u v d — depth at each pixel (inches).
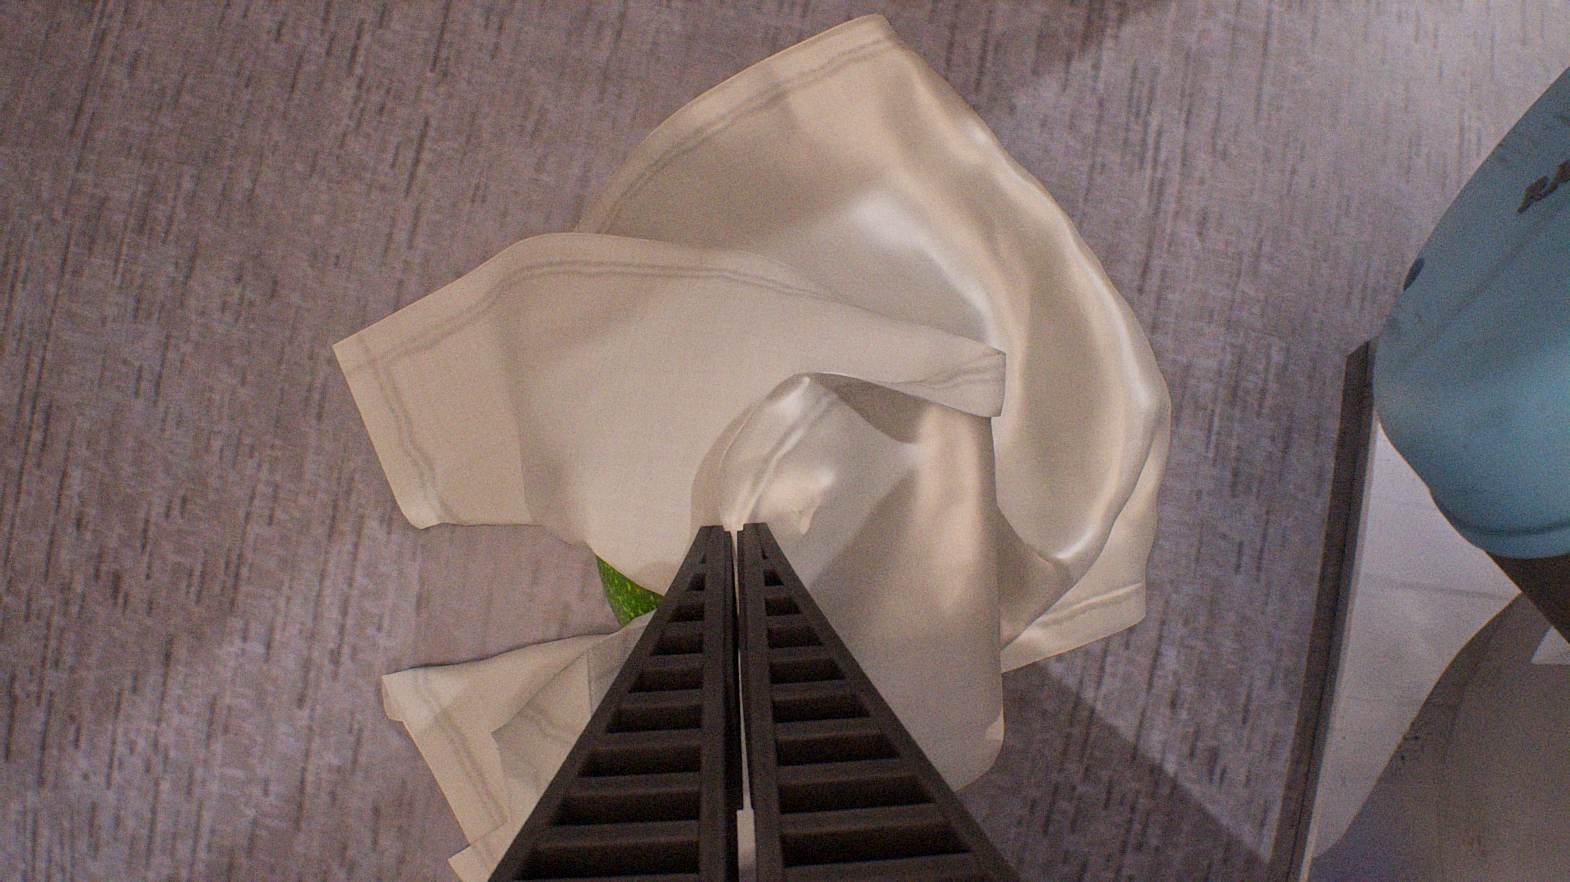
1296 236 11.80
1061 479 11.14
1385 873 11.22
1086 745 11.51
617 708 6.46
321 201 11.46
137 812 11.13
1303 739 11.59
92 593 11.21
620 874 5.52
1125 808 11.50
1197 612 11.60
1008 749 11.48
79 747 11.13
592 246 10.49
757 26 11.69
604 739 6.20
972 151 11.36
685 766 6.19
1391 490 11.38
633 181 11.39
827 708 6.53
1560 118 6.12
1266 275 11.77
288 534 11.31
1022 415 11.46
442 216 11.50
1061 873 11.45
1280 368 11.74
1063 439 11.21
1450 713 11.31
